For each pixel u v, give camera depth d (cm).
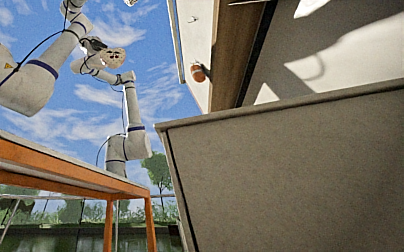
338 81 31.2
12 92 45.4
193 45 123.5
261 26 46.9
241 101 73.3
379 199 15.9
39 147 38.1
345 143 19.9
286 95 45.5
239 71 62.9
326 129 21.7
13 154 32.5
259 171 20.9
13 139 33.5
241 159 22.6
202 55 109.2
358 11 25.4
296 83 41.0
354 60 27.8
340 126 21.4
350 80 29.2
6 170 51.0
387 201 15.6
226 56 57.1
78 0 71.2
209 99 80.5
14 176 52.4
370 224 15.0
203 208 20.1
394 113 20.4
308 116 23.7
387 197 15.8
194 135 27.8
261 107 26.3
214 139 26.1
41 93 51.7
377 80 25.6
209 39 88.6
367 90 22.7
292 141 22.1
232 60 58.6
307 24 33.8
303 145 21.3
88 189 79.7
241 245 16.8
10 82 45.1
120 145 92.1
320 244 15.1
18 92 46.5
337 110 22.9
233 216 18.6
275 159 21.2
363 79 27.3
